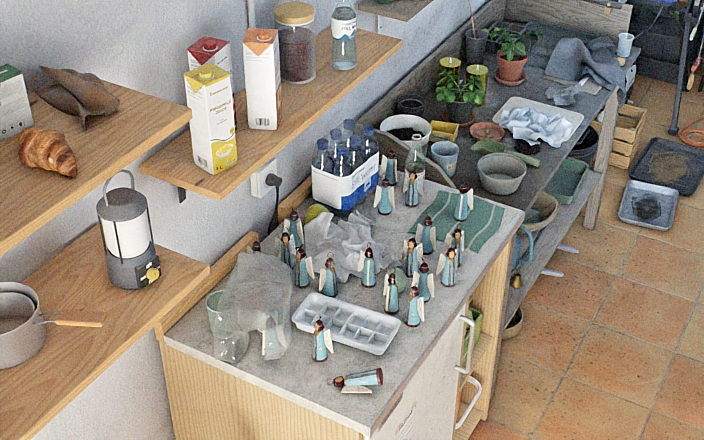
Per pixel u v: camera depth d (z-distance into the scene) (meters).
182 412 2.422
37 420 1.535
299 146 2.679
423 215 2.659
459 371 2.606
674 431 3.188
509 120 3.123
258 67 2.062
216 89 1.902
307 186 2.716
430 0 2.749
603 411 3.258
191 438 2.469
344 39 2.342
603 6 3.583
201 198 2.314
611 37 3.632
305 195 2.718
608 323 3.616
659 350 3.500
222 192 1.961
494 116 3.185
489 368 3.070
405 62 3.165
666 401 3.297
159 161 2.049
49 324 1.718
